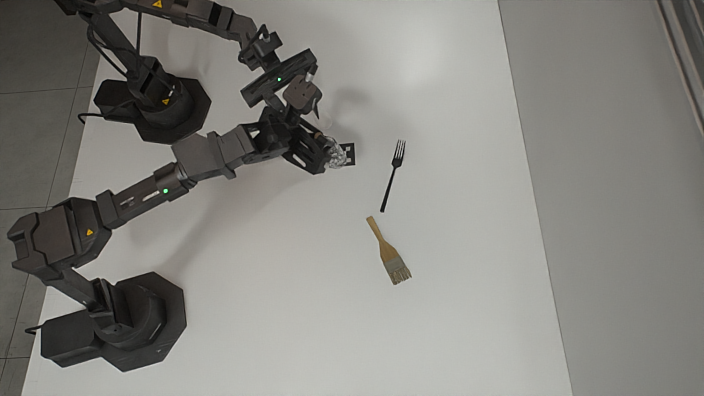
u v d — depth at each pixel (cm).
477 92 128.3
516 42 122.2
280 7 148.2
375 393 102.0
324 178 123.4
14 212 213.9
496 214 114.4
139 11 96.8
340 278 112.6
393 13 142.2
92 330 108.8
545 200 106.7
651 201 61.8
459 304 107.2
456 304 107.3
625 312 71.5
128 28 151.8
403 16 141.3
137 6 95.7
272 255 116.7
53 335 109.3
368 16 142.8
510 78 128.8
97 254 75.9
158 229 123.0
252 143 75.7
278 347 108.0
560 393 98.2
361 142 126.3
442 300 108.0
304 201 121.5
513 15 123.5
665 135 57.6
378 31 140.2
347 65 136.7
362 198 120.0
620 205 70.6
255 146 77.3
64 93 237.6
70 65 244.4
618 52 68.0
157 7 95.2
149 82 123.9
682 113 54.0
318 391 103.4
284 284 113.6
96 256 75.9
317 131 93.8
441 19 139.3
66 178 217.9
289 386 104.5
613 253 74.1
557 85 93.9
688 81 47.9
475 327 105.0
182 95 128.1
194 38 147.1
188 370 108.3
